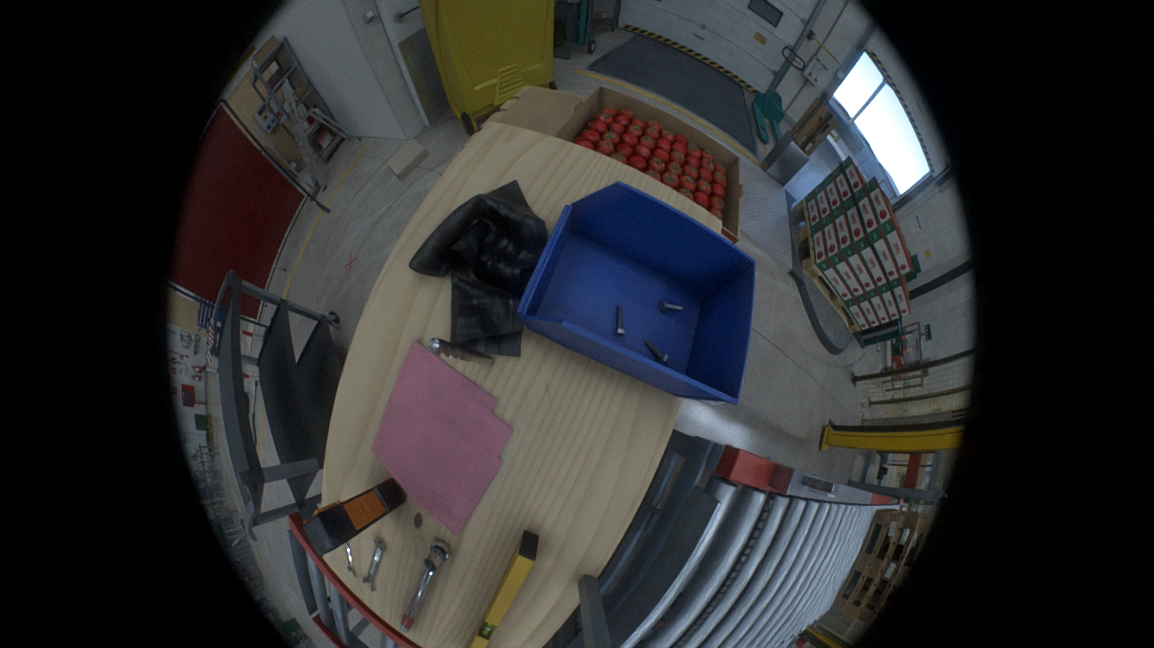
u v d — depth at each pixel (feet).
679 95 5.751
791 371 3.874
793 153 3.780
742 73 6.424
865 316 3.118
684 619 0.905
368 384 0.906
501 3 1.990
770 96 5.323
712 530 1.109
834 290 3.696
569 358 0.997
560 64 5.782
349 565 0.571
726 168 2.207
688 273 0.974
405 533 0.748
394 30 1.762
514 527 0.823
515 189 1.151
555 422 0.939
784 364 3.899
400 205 4.219
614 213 0.859
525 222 0.958
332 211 4.185
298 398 1.596
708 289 0.998
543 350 0.999
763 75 5.653
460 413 0.908
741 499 1.281
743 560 1.058
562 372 0.984
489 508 0.836
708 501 1.101
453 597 0.675
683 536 1.105
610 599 1.241
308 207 4.239
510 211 0.929
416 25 2.107
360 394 0.889
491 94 3.906
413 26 2.068
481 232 0.983
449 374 0.944
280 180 2.116
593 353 0.838
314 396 2.625
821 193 3.501
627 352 0.600
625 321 1.029
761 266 4.365
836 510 1.023
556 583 0.758
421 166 4.481
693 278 0.987
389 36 1.833
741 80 6.832
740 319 0.702
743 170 4.934
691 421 3.597
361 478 0.785
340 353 3.445
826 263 3.418
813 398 3.755
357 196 4.287
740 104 6.356
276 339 1.719
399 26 1.776
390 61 2.452
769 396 3.735
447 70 3.243
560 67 5.714
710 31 5.333
